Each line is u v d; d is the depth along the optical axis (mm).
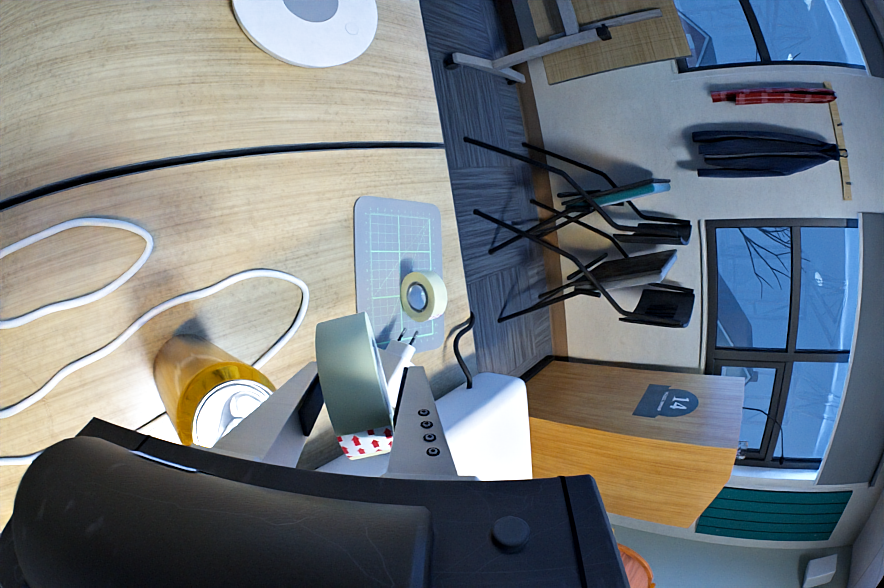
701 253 1577
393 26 440
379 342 435
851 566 634
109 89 212
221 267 309
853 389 1008
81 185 208
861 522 799
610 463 1397
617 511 1405
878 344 881
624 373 1831
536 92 1954
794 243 1277
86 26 173
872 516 700
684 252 1638
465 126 1692
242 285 324
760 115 1187
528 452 506
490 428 439
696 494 1136
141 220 253
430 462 96
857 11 453
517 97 2022
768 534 1365
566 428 1516
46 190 188
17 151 151
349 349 129
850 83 740
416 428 111
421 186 483
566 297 1576
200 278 295
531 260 2092
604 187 1851
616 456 1372
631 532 2073
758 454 1540
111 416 227
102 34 190
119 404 235
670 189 1614
